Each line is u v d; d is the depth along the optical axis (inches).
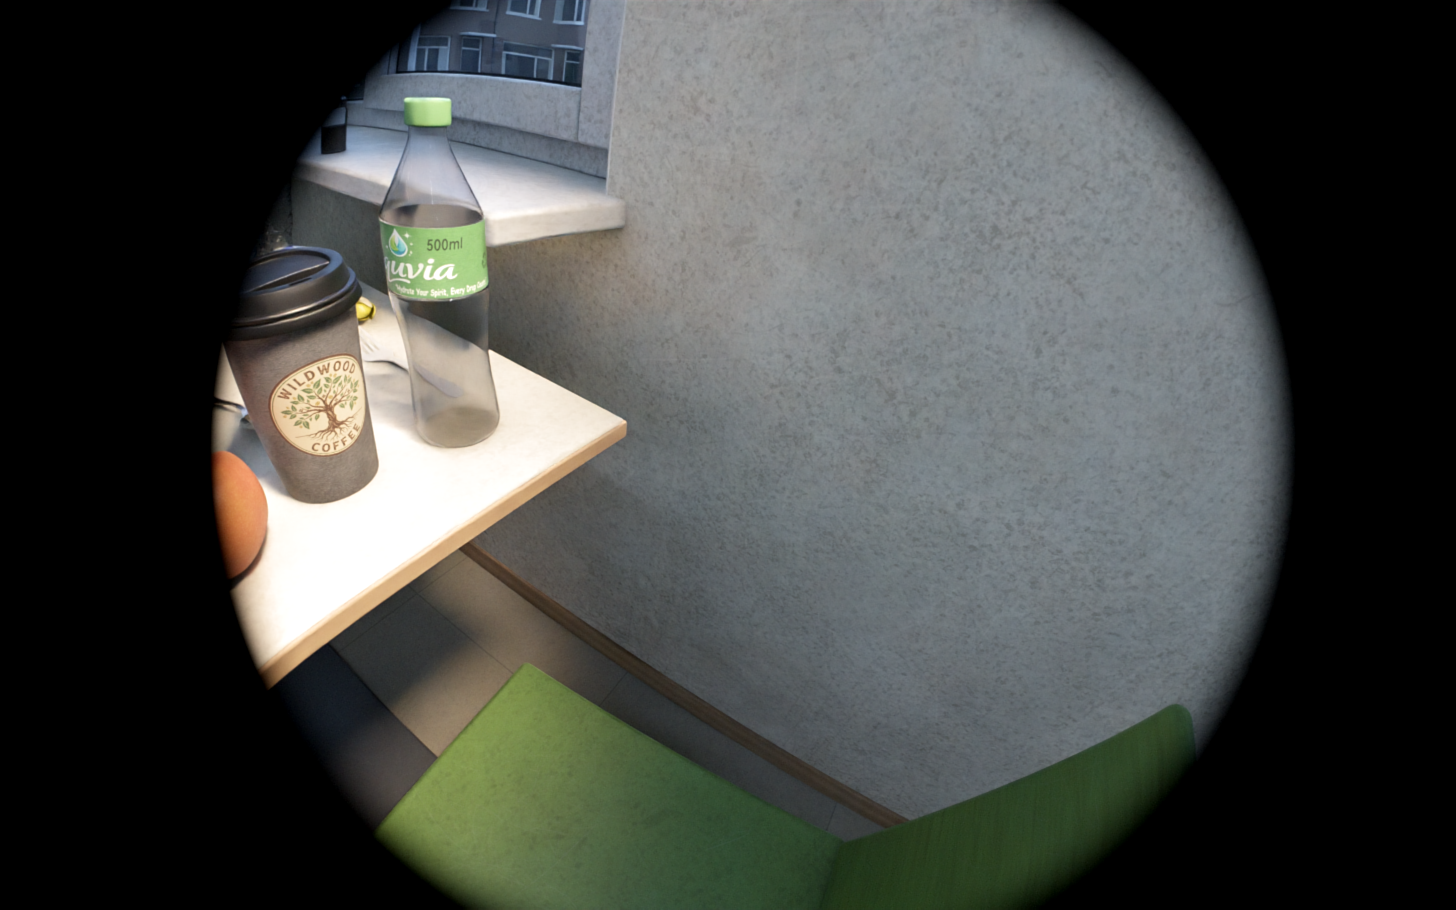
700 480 24.72
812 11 13.10
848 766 31.16
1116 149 11.40
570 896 13.67
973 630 21.15
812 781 33.77
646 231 19.41
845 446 19.83
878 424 18.70
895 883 12.32
